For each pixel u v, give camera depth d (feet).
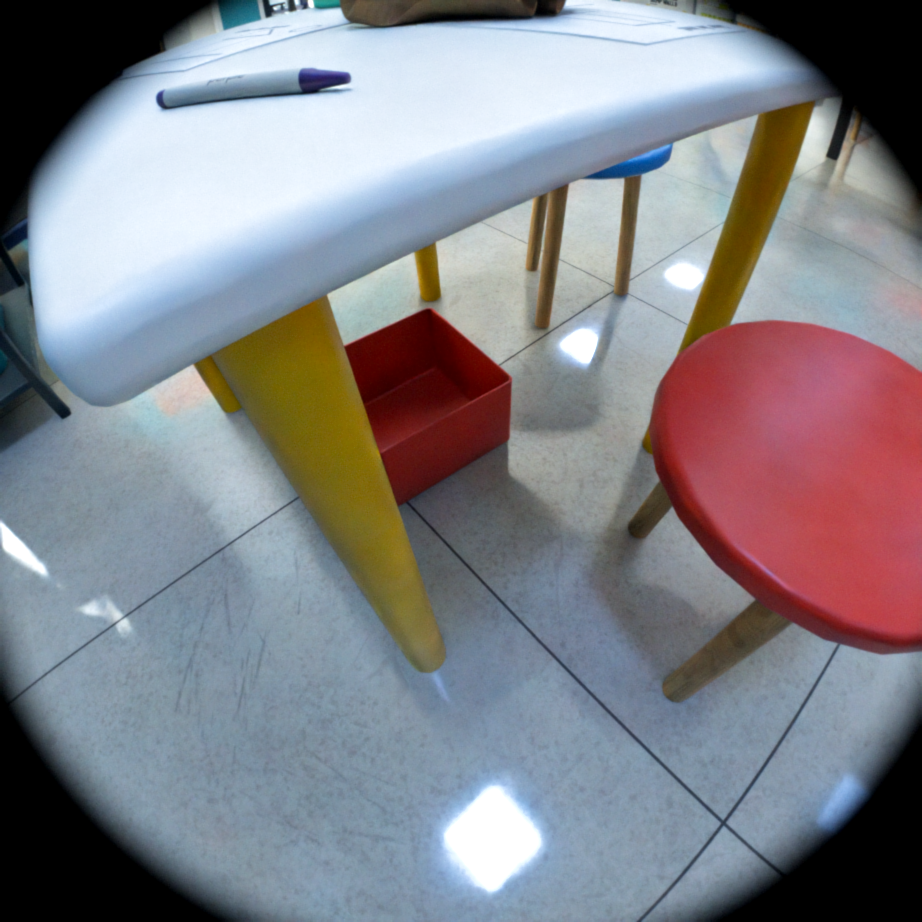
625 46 0.599
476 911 1.139
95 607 1.738
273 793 1.344
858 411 0.952
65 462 2.228
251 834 1.269
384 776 1.374
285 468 0.594
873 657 1.476
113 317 0.235
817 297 2.788
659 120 0.443
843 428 0.925
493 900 1.156
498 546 1.843
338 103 0.431
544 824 1.274
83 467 2.200
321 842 1.260
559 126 0.373
